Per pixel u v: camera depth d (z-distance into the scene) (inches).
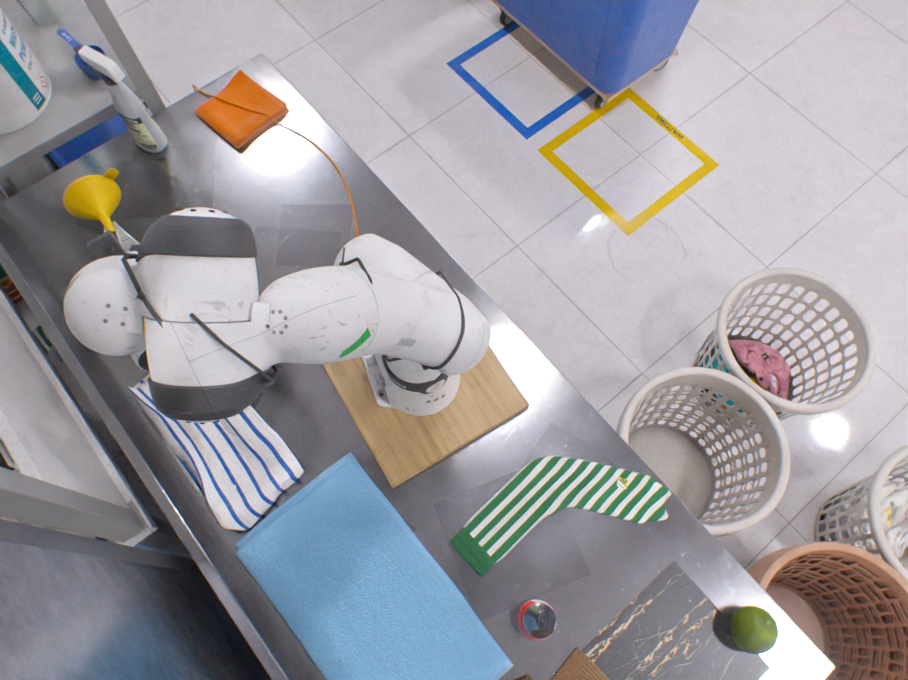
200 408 26.17
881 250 93.65
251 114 59.38
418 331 33.57
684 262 92.70
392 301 31.32
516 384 50.66
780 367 83.52
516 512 46.96
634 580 45.50
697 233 94.44
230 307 26.07
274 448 47.54
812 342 88.37
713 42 107.73
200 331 25.54
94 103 58.80
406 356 34.91
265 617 44.46
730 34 108.39
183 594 42.37
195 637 39.17
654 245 93.67
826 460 82.51
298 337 26.78
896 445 83.28
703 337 88.52
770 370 83.29
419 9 109.91
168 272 25.38
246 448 47.94
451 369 35.90
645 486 47.69
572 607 44.83
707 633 44.28
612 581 45.46
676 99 103.34
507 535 46.36
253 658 46.14
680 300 90.52
